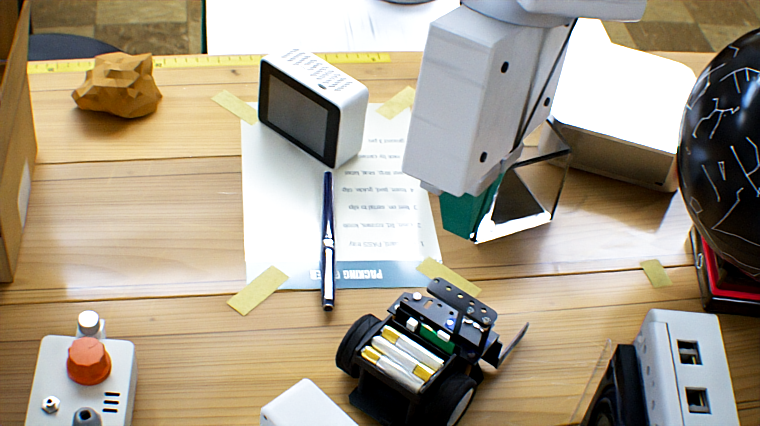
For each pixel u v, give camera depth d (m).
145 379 0.691
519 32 0.538
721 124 0.682
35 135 0.819
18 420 0.653
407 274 0.786
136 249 0.771
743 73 0.680
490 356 0.726
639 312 0.788
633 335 0.771
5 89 0.646
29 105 0.788
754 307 0.788
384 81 0.946
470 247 0.814
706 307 0.792
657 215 0.866
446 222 0.641
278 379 0.706
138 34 2.419
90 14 2.455
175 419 0.672
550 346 0.754
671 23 2.738
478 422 0.701
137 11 2.483
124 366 0.654
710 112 0.694
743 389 0.745
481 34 0.521
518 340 0.749
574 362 0.747
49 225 0.776
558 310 0.780
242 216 0.808
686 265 0.830
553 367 0.741
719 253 0.733
